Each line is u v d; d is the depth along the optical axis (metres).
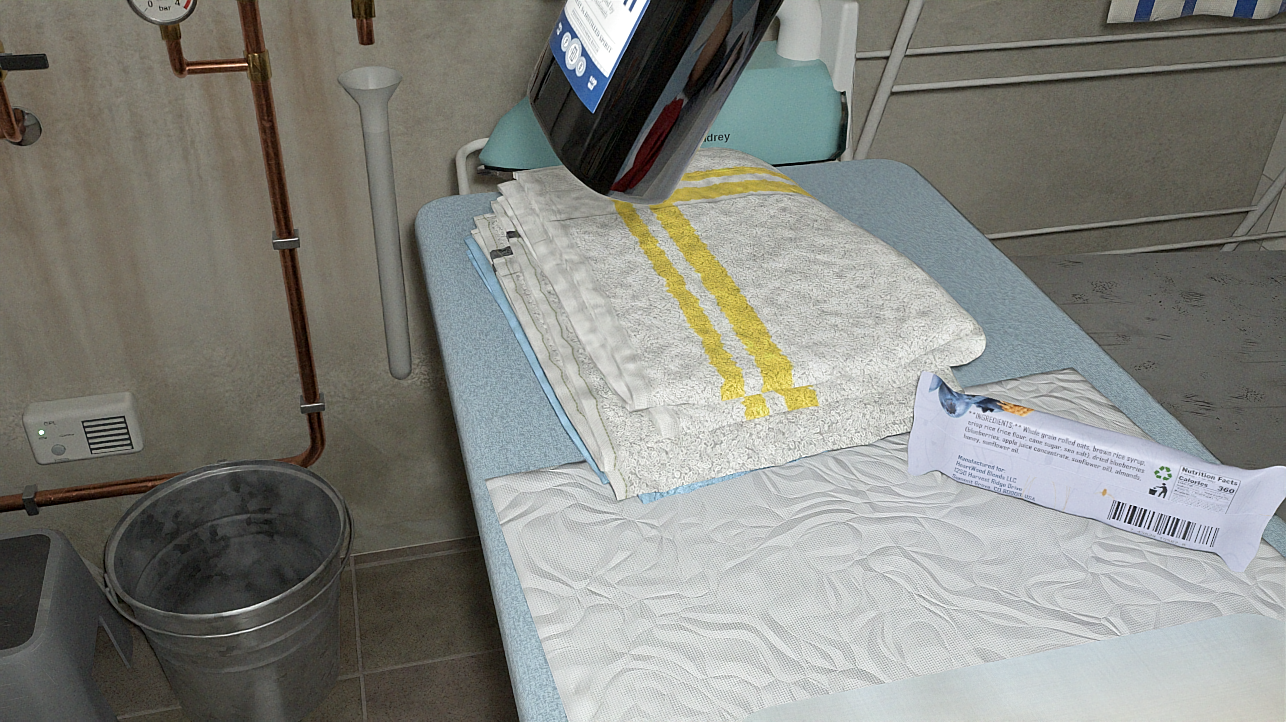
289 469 1.537
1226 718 0.459
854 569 0.524
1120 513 0.532
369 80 1.340
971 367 0.661
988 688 0.467
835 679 0.472
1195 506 0.514
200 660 1.375
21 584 1.391
